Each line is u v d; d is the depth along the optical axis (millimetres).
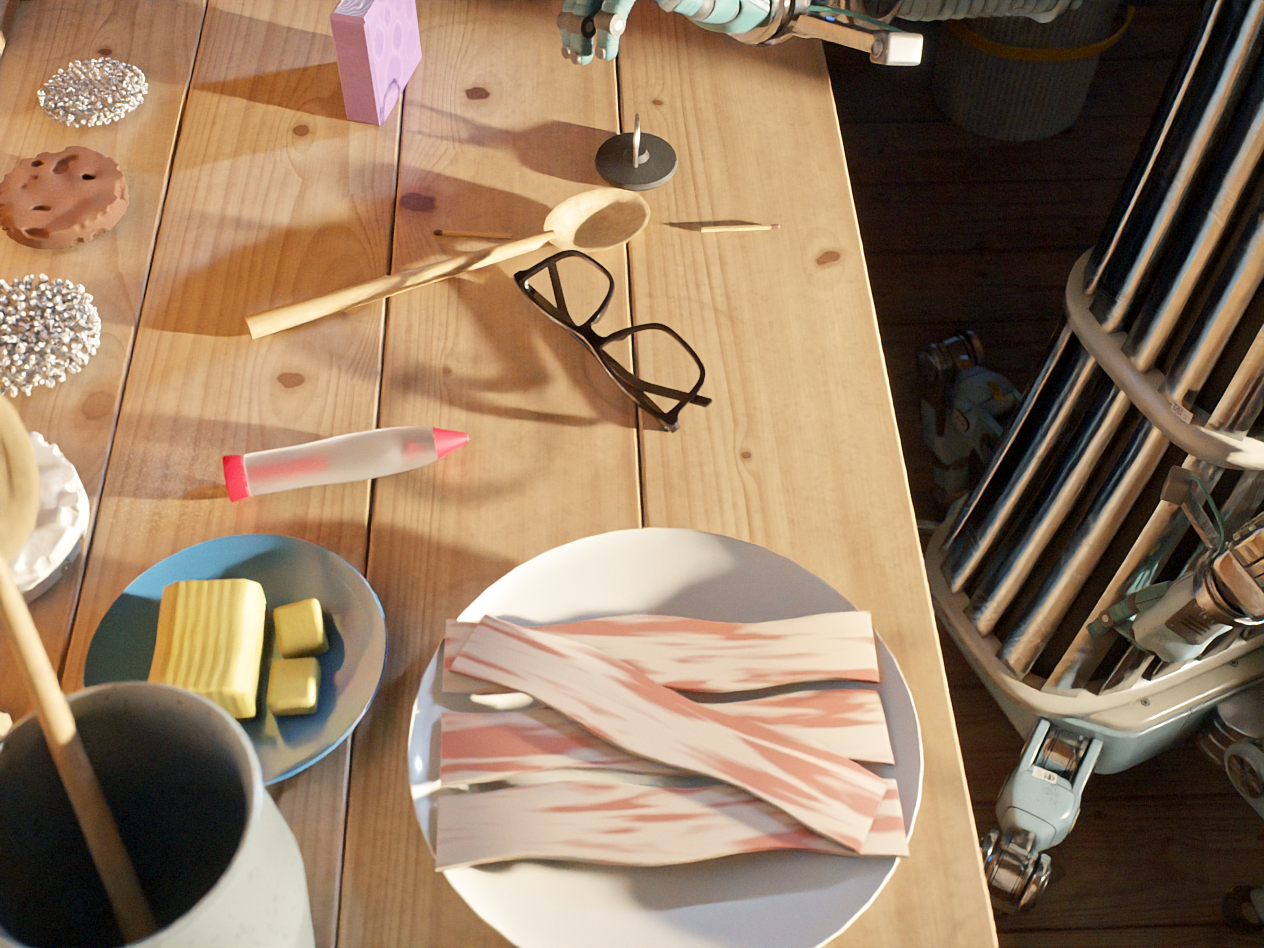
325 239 907
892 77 2405
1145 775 1662
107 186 910
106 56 1014
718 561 747
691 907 647
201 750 580
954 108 2325
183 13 1043
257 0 1053
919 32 2477
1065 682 1367
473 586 755
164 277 887
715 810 659
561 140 964
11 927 570
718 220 919
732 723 682
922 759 678
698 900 650
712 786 667
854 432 818
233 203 926
